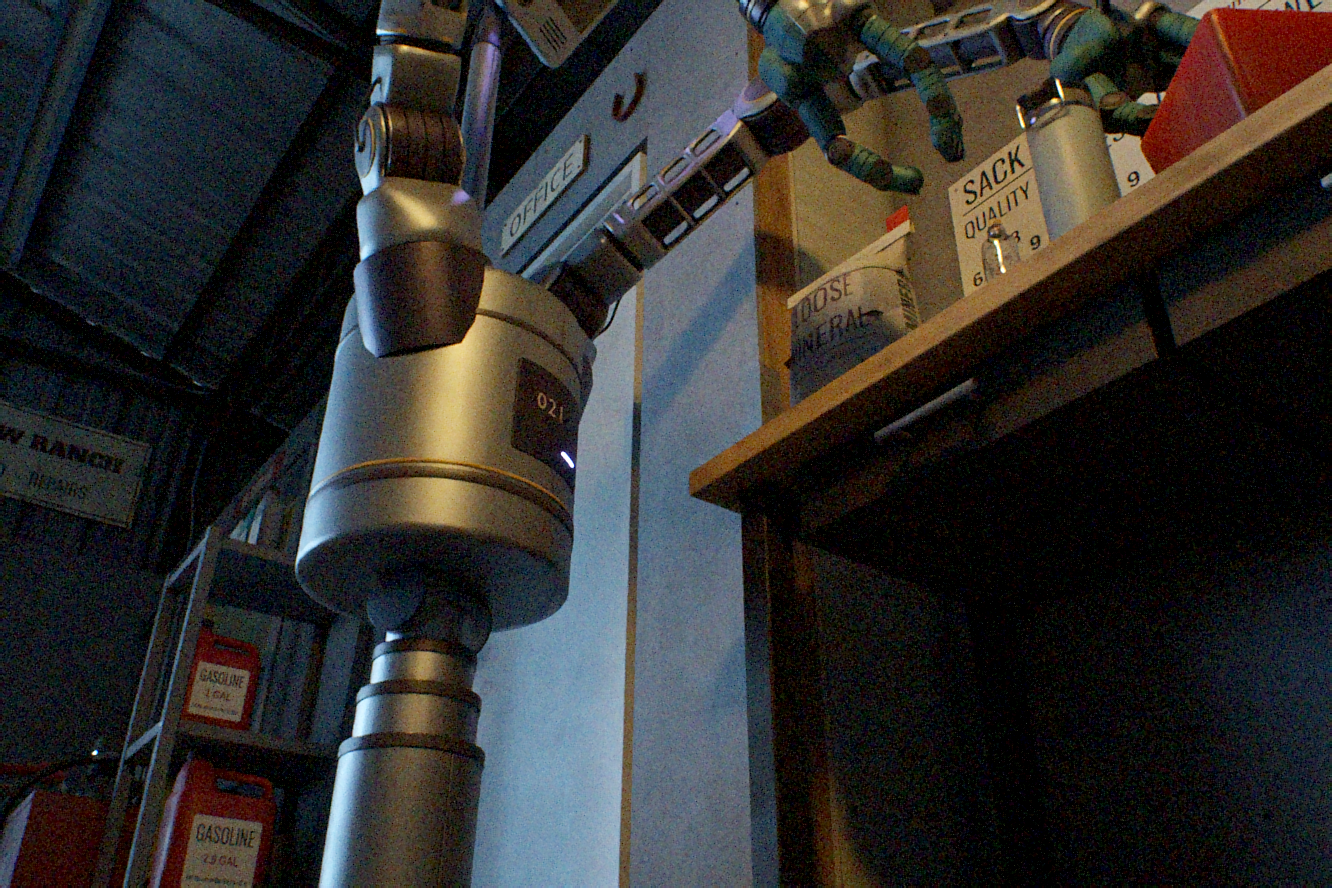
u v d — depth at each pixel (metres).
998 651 1.617
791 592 1.397
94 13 4.296
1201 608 1.507
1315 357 1.026
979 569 1.444
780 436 1.367
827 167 2.234
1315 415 1.113
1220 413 1.111
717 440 1.874
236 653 2.818
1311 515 1.423
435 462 1.326
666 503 1.946
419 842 1.201
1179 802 1.448
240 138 4.841
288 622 3.622
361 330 1.466
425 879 1.187
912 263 2.227
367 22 4.136
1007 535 1.356
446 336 1.413
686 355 2.050
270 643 3.633
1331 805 1.295
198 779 2.607
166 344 6.079
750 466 1.423
